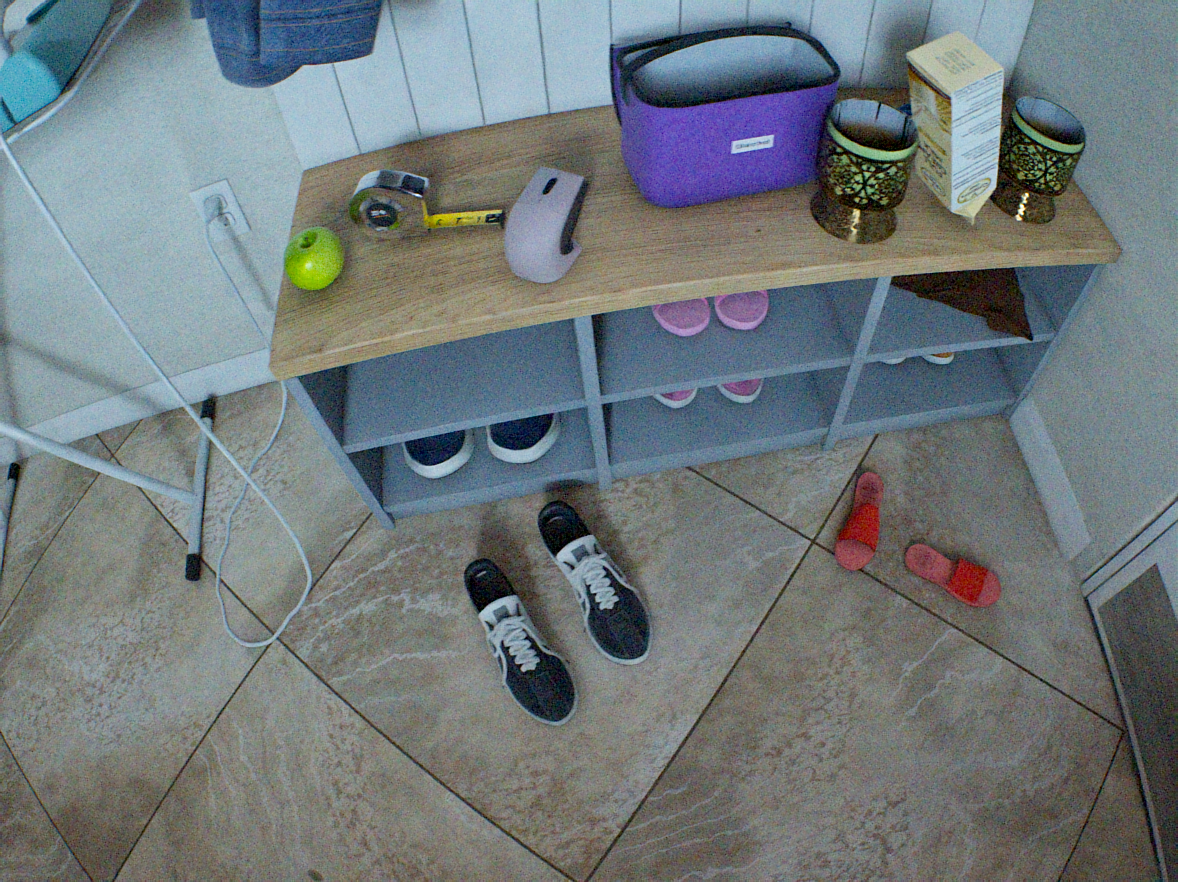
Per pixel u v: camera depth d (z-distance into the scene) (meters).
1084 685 1.075
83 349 1.083
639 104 0.744
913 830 0.987
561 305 0.805
